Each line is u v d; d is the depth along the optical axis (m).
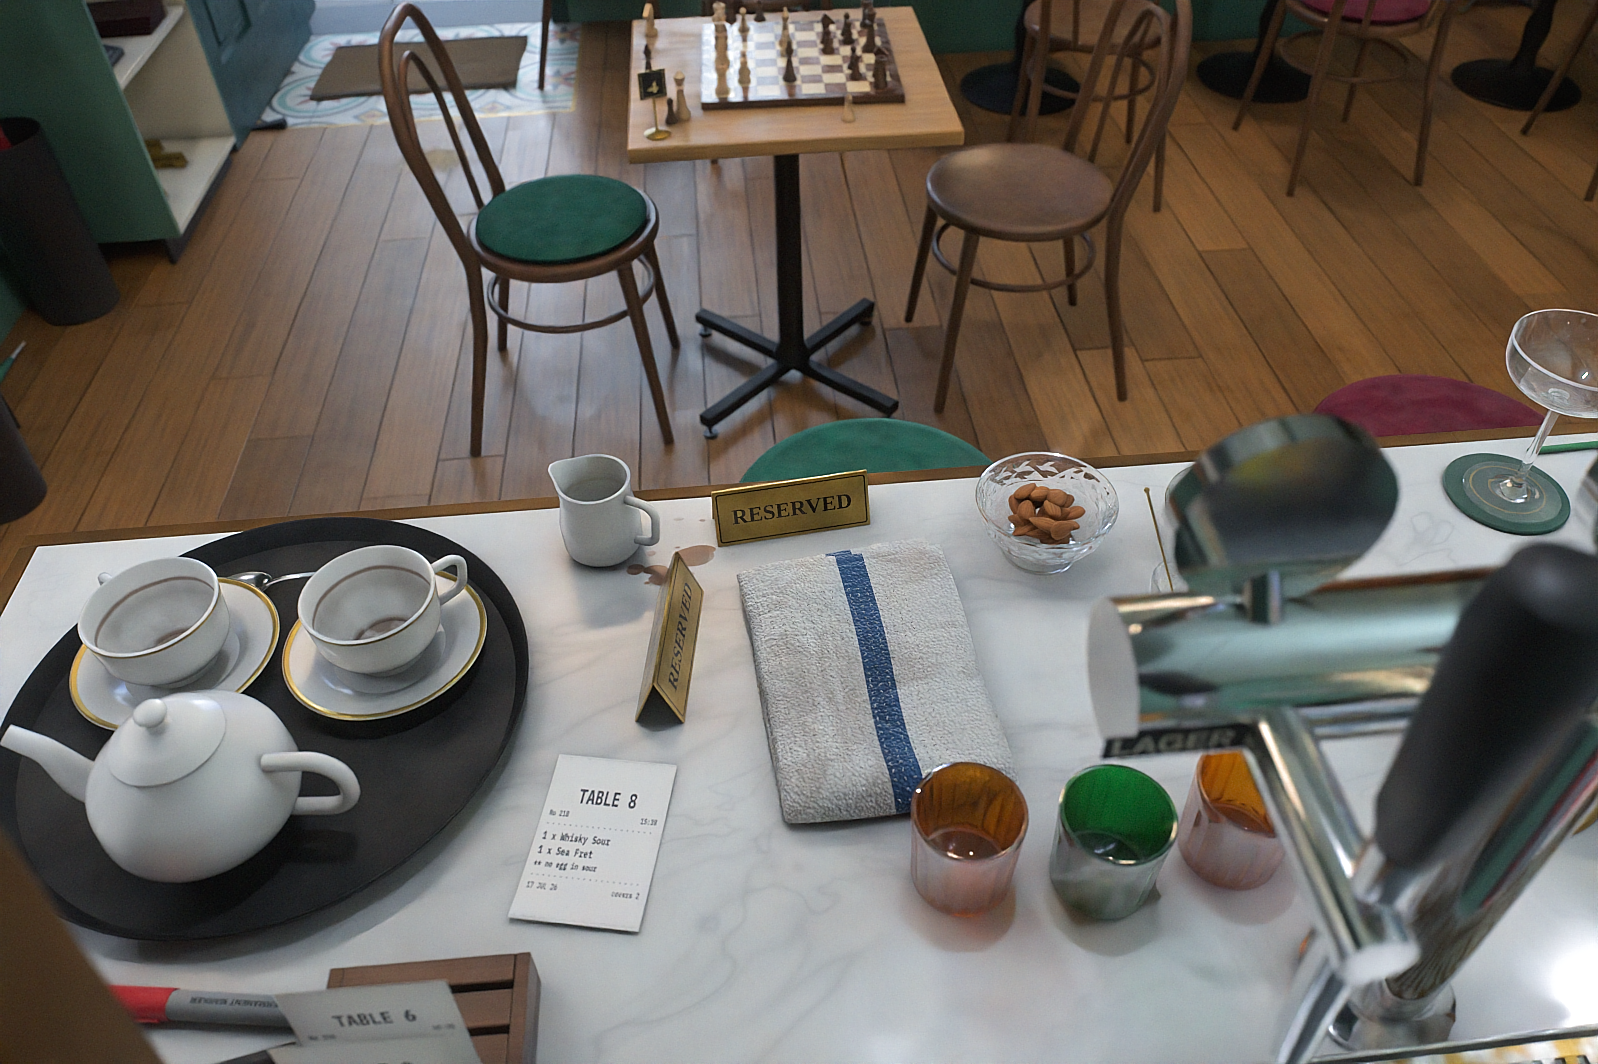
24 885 0.235
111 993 0.263
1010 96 3.826
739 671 0.817
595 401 2.748
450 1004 0.543
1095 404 2.707
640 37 2.423
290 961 0.669
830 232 3.281
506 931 0.681
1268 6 3.790
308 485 2.554
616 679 0.814
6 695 0.812
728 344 2.902
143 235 3.162
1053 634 0.836
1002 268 3.130
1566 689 0.254
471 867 0.711
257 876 0.706
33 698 0.797
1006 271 3.119
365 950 0.674
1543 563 0.253
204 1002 0.637
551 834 0.726
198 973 0.665
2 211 2.788
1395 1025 0.614
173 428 2.707
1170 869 0.702
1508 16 4.346
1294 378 2.763
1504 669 0.258
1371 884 0.333
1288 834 0.377
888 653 0.801
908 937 0.674
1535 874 0.512
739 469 2.565
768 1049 0.630
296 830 0.728
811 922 0.682
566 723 0.788
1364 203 3.350
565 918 0.683
